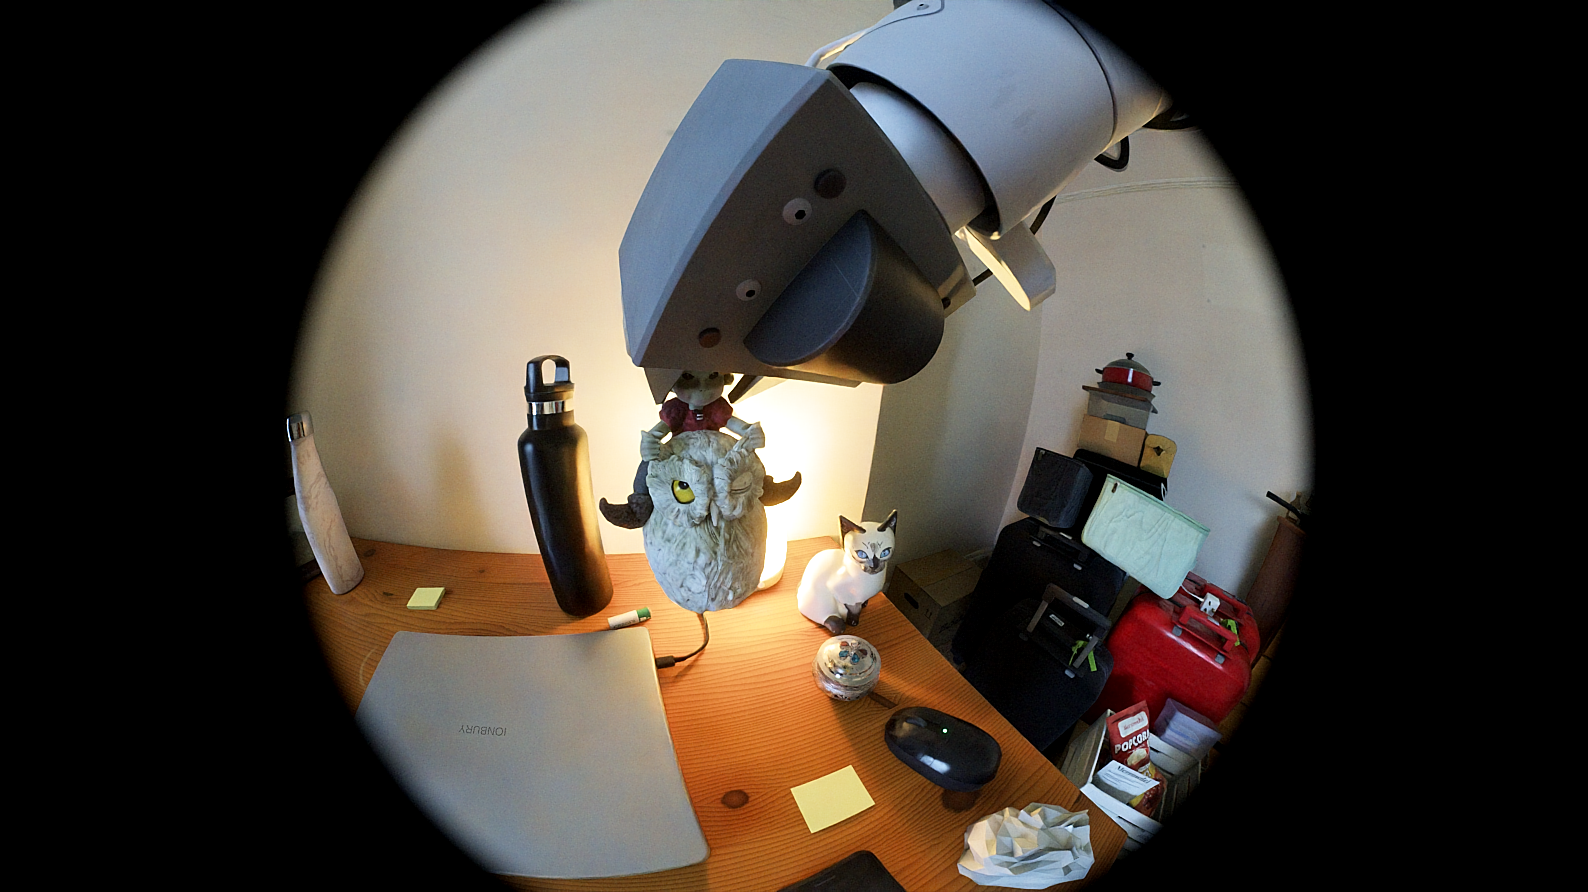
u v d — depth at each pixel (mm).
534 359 185
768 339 71
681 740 158
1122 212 610
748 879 63
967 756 128
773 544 344
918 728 164
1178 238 400
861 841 92
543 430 201
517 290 245
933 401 1042
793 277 63
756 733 177
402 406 192
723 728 177
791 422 451
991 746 131
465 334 225
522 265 237
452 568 228
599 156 223
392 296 135
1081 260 919
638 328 63
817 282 59
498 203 184
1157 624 309
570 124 180
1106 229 728
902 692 221
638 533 406
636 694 175
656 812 90
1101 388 715
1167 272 518
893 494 1093
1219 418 422
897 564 1178
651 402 365
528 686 140
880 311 58
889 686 228
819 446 482
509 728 99
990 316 1052
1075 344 1068
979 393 1140
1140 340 738
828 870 69
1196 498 528
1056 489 657
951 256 72
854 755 161
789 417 448
